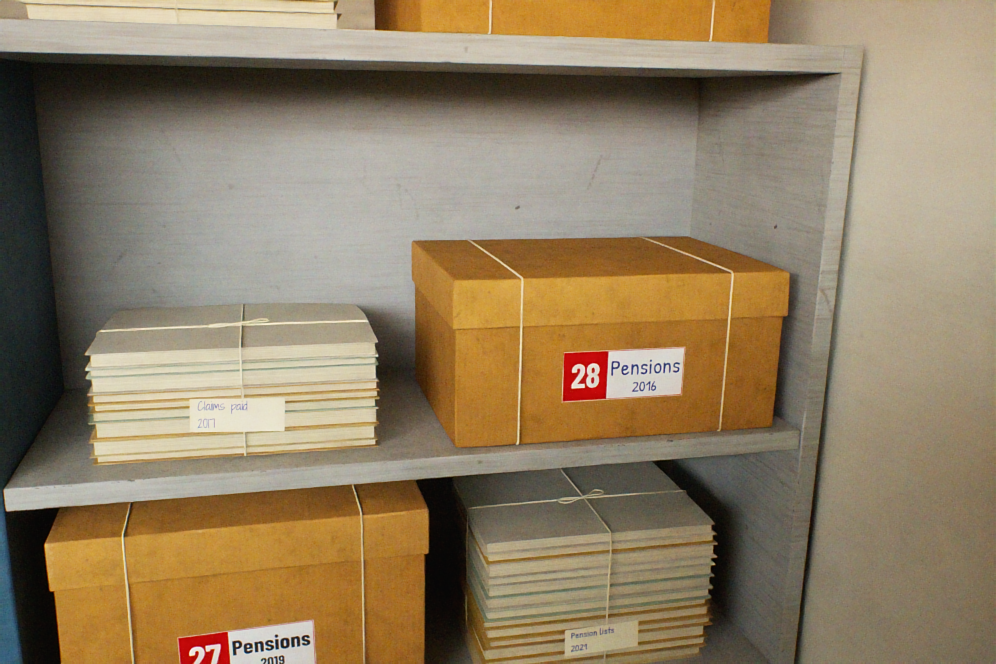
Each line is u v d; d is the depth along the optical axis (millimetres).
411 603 1097
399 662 1113
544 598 1178
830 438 1159
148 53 868
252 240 1266
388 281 1324
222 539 1016
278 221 1268
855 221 1092
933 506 985
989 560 912
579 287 1042
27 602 1018
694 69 1000
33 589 1046
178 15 932
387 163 1283
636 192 1378
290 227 1274
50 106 1168
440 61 932
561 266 1097
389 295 1330
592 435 1096
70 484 953
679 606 1225
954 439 951
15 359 1014
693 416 1120
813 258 1105
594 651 1201
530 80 1300
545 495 1270
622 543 1183
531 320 1039
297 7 954
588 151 1345
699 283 1075
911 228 999
